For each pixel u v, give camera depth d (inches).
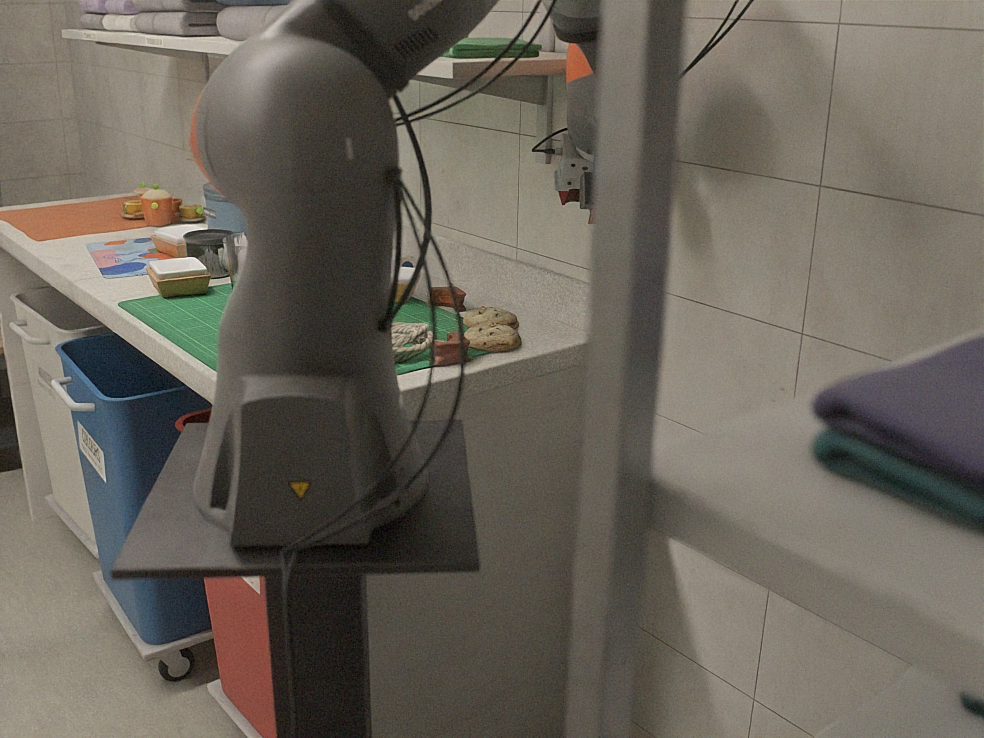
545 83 64.08
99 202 104.00
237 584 68.63
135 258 81.79
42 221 95.09
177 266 74.38
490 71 53.23
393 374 39.41
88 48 132.79
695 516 20.12
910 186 46.76
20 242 87.04
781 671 59.08
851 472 20.76
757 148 53.10
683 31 17.72
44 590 99.11
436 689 64.17
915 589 16.97
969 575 17.40
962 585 17.09
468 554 36.35
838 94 48.72
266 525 36.06
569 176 58.18
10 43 134.39
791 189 51.96
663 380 61.98
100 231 91.17
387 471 33.14
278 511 35.90
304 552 36.27
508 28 66.60
